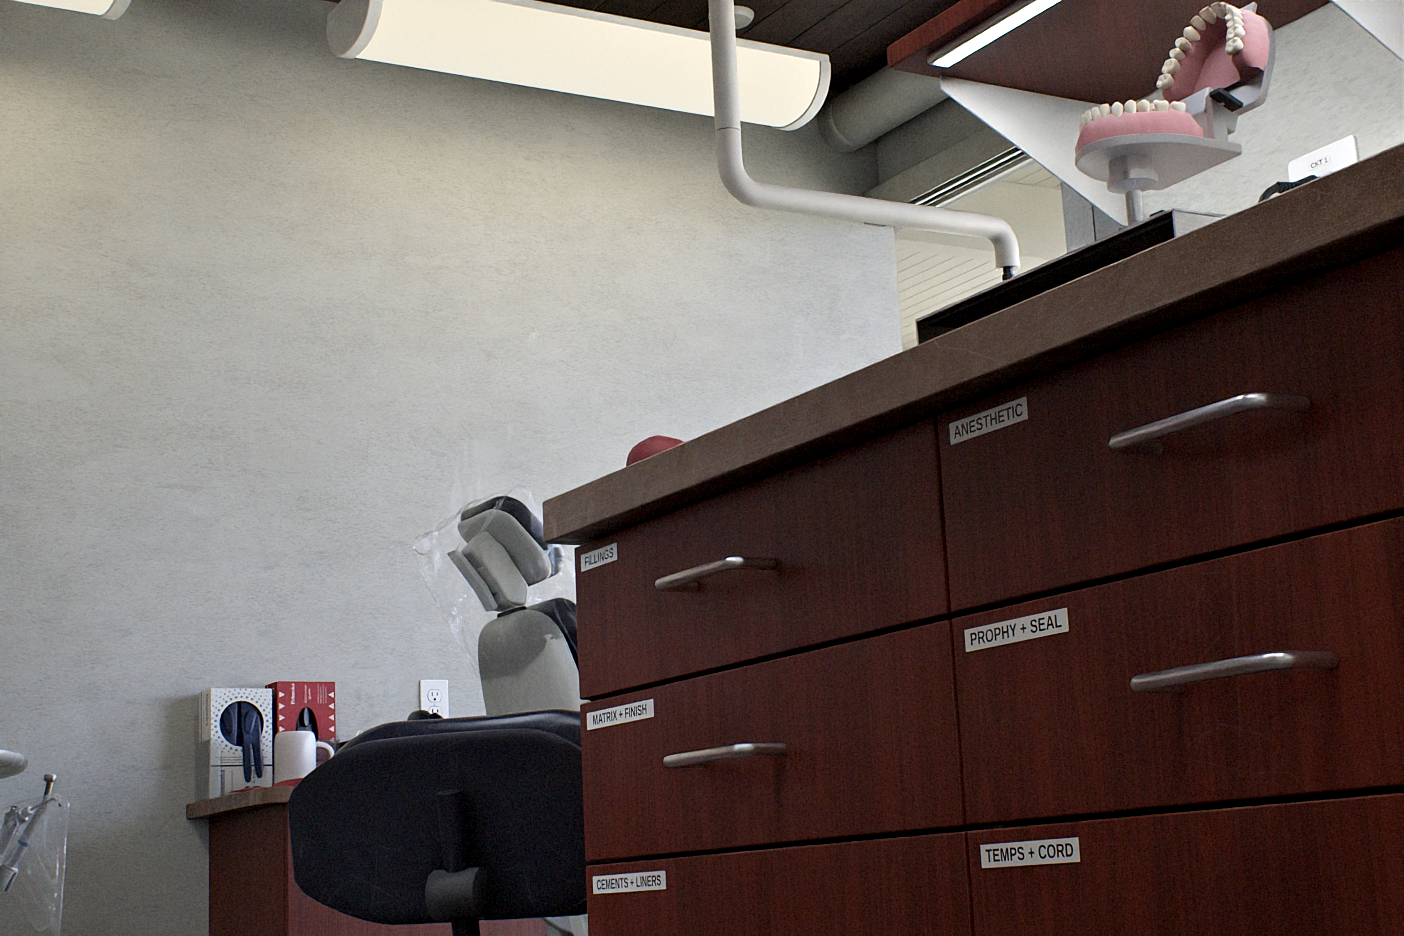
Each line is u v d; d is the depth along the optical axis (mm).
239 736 4705
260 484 4922
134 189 4911
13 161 4783
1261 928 976
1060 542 1112
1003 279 4353
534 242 5411
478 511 3610
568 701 3472
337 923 4299
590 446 5376
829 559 1296
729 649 1390
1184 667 984
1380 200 909
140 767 4659
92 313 4804
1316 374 967
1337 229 928
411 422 5143
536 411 5319
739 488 1391
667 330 5559
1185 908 1019
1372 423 938
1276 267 961
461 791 1695
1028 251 7909
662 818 1452
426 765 1715
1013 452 1150
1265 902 975
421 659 5035
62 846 4546
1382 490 931
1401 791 1152
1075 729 1094
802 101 5399
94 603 4679
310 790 1728
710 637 1412
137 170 4923
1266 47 1311
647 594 1489
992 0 1689
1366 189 916
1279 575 979
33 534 4643
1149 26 1748
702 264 5655
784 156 5860
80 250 4819
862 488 1271
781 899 1320
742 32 5560
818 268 5843
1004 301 1282
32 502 4655
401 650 5015
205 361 4914
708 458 1378
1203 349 1030
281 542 4920
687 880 1419
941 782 1187
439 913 1684
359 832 1725
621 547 1526
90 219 4845
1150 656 1049
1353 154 1684
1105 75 1847
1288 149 1751
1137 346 1071
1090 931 1075
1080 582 1098
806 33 5587
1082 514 1099
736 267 5708
